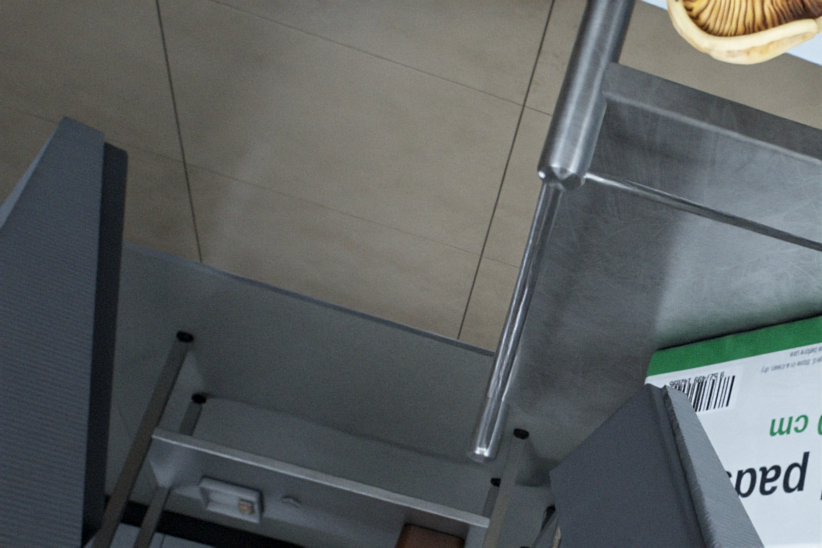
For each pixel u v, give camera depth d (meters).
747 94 2.064
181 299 3.282
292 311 3.215
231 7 2.120
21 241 0.078
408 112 2.300
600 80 0.613
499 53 2.091
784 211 0.676
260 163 2.569
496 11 1.996
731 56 0.475
